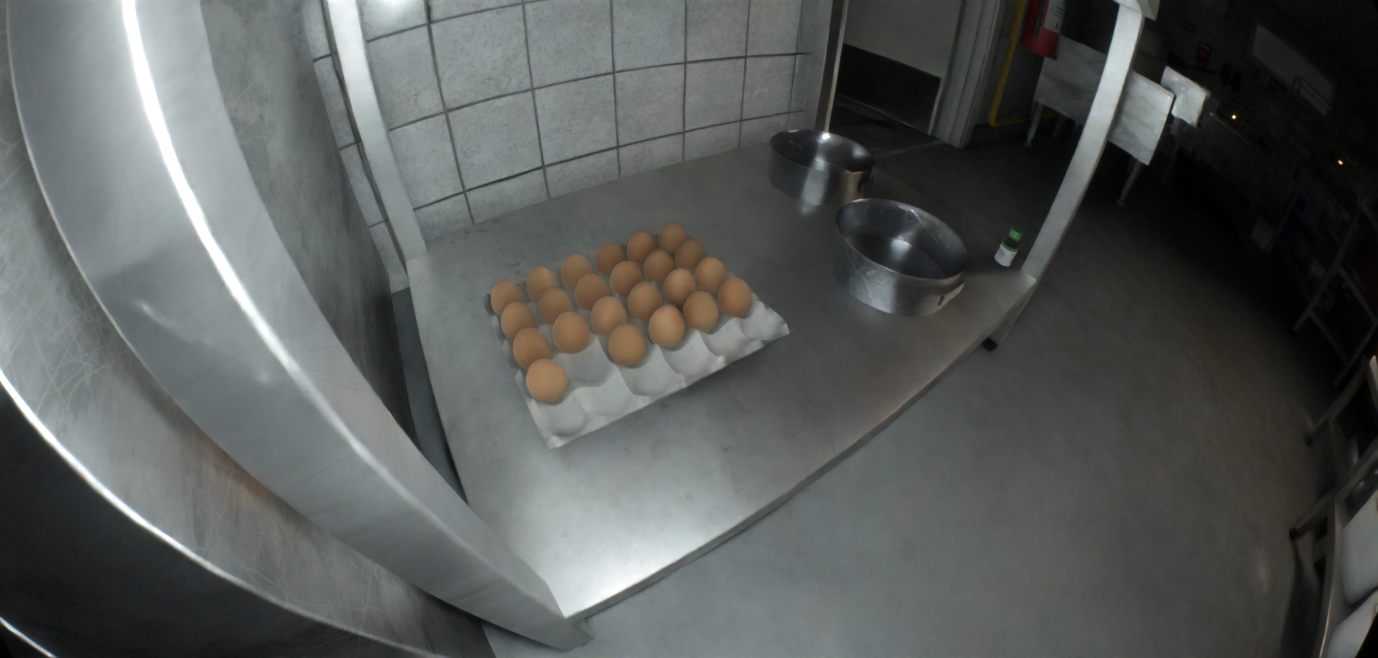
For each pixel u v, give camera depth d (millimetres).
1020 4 1160
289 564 130
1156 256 1152
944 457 641
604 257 588
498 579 205
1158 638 324
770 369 521
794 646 452
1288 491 373
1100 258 1094
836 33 846
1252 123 2000
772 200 800
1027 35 1295
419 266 653
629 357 487
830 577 517
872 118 1774
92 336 55
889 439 671
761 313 555
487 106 655
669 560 362
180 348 60
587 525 383
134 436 66
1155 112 1106
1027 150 1744
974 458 635
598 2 638
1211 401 654
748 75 893
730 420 470
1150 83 1069
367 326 452
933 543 539
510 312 500
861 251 688
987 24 1242
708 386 502
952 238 626
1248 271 1202
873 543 548
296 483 99
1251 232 1659
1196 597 340
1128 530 487
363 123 498
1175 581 384
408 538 144
